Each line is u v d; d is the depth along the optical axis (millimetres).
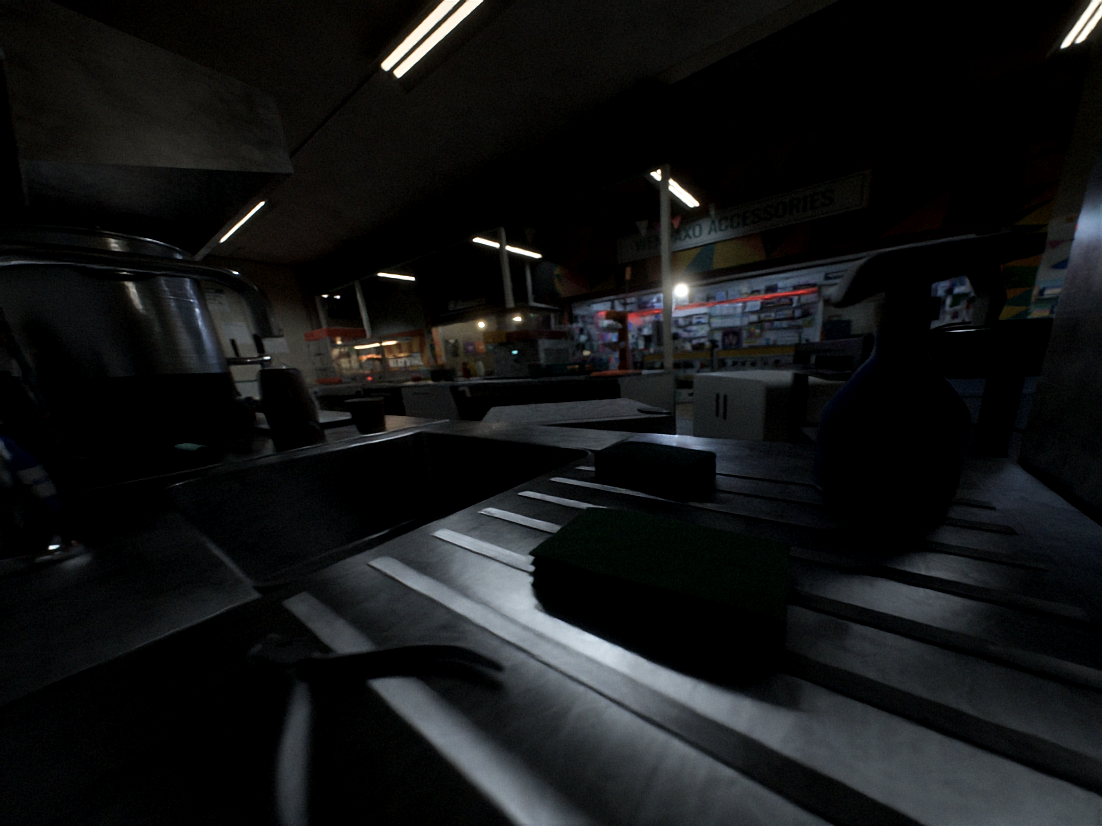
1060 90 3137
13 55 689
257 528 517
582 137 2151
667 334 2185
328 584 211
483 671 144
